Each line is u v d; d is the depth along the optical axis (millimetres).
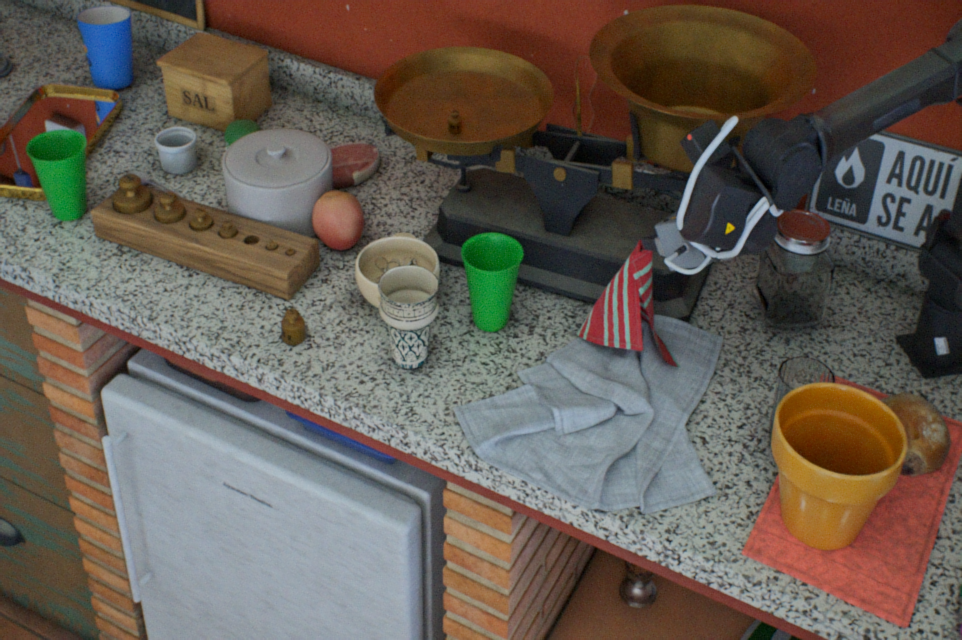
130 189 1793
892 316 1727
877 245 1766
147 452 1877
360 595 1784
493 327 1673
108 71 2129
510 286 1638
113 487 1887
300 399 1606
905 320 1721
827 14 1662
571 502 1448
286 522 1787
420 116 1749
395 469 1740
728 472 1490
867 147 1720
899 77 1371
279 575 1863
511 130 1725
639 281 1536
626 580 1915
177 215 1784
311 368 1616
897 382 1622
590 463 1493
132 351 1935
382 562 1719
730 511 1442
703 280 1763
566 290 1735
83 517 2071
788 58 1595
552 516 1478
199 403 1859
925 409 1480
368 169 1956
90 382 1864
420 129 1722
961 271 1557
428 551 1765
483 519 1566
